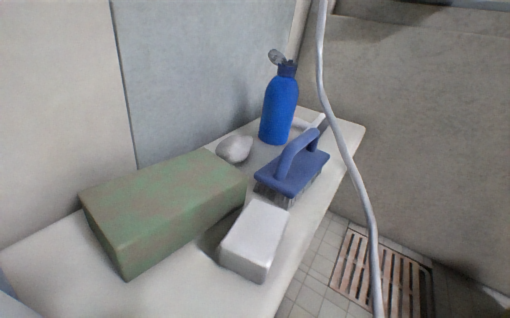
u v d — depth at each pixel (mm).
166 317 166
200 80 325
